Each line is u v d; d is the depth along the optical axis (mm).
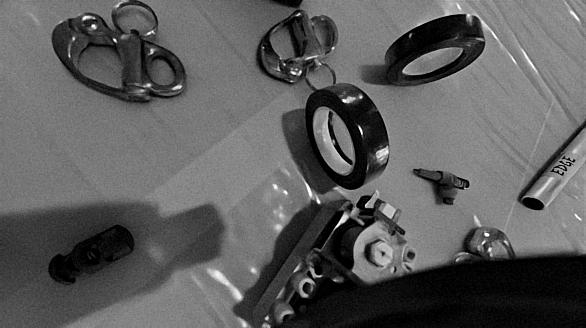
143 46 145
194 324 137
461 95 220
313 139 166
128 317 130
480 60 234
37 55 140
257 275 150
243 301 146
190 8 168
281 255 156
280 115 172
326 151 163
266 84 173
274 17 184
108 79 147
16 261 123
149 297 134
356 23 203
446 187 186
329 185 172
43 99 137
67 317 124
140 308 132
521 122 235
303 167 170
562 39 272
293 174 167
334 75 181
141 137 146
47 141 134
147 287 134
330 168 159
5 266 121
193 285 140
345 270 100
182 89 152
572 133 250
